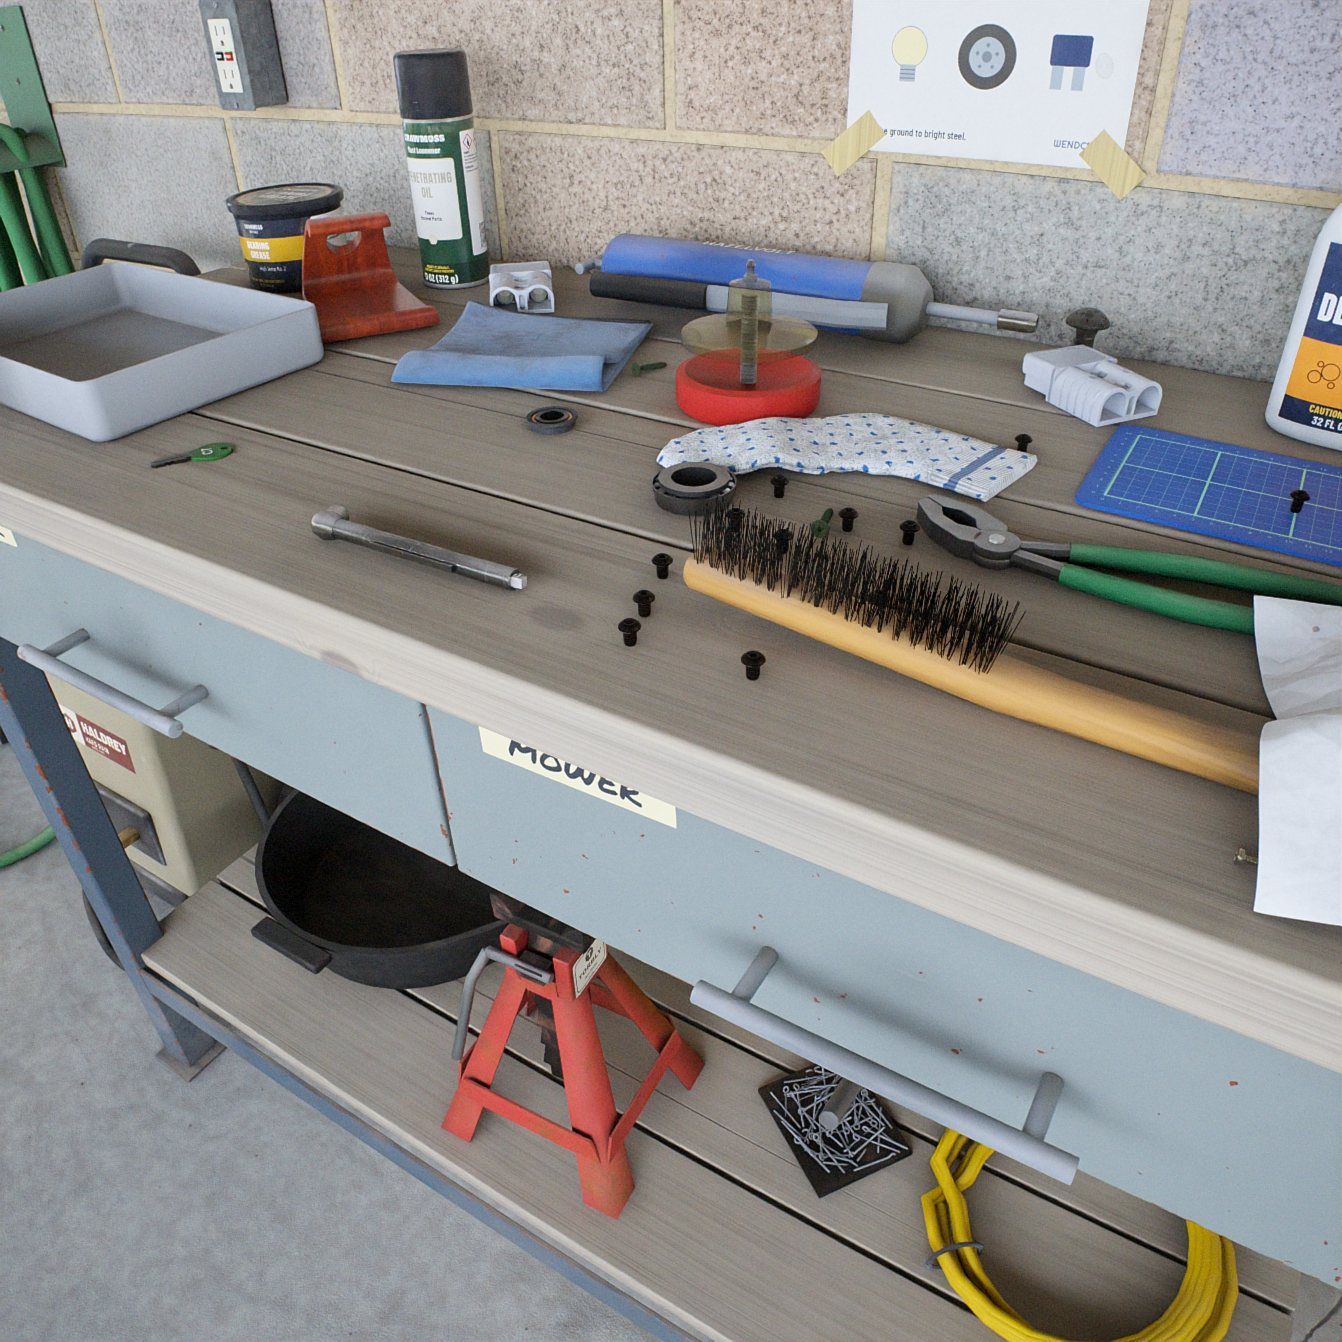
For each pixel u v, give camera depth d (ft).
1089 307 2.433
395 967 3.530
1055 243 2.564
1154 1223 2.931
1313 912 1.089
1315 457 2.098
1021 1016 1.438
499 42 3.088
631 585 1.722
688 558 1.617
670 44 2.831
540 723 1.525
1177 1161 1.420
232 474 2.120
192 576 1.861
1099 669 1.505
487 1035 3.018
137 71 3.969
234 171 3.982
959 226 2.666
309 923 3.921
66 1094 4.126
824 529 1.835
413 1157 3.228
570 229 3.301
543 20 2.976
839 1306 2.780
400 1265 3.574
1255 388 2.418
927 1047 1.583
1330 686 1.361
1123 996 1.320
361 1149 3.935
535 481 2.058
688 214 3.058
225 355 2.428
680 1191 3.060
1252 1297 2.777
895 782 1.316
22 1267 3.551
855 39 2.561
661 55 2.853
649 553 1.808
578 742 1.499
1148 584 1.697
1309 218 2.246
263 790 4.905
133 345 2.818
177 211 4.269
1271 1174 1.338
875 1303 2.783
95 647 2.497
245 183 3.971
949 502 1.866
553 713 1.496
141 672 2.422
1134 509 1.895
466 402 2.416
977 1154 3.044
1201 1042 1.289
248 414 2.395
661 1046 3.194
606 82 2.975
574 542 1.846
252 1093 4.134
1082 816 1.257
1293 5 2.064
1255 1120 1.306
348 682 1.936
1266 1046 1.237
